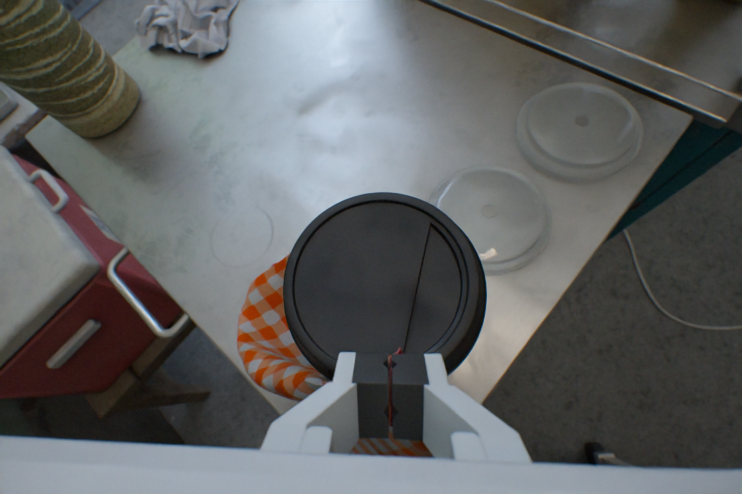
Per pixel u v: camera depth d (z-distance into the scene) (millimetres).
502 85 320
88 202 359
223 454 62
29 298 538
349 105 342
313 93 355
